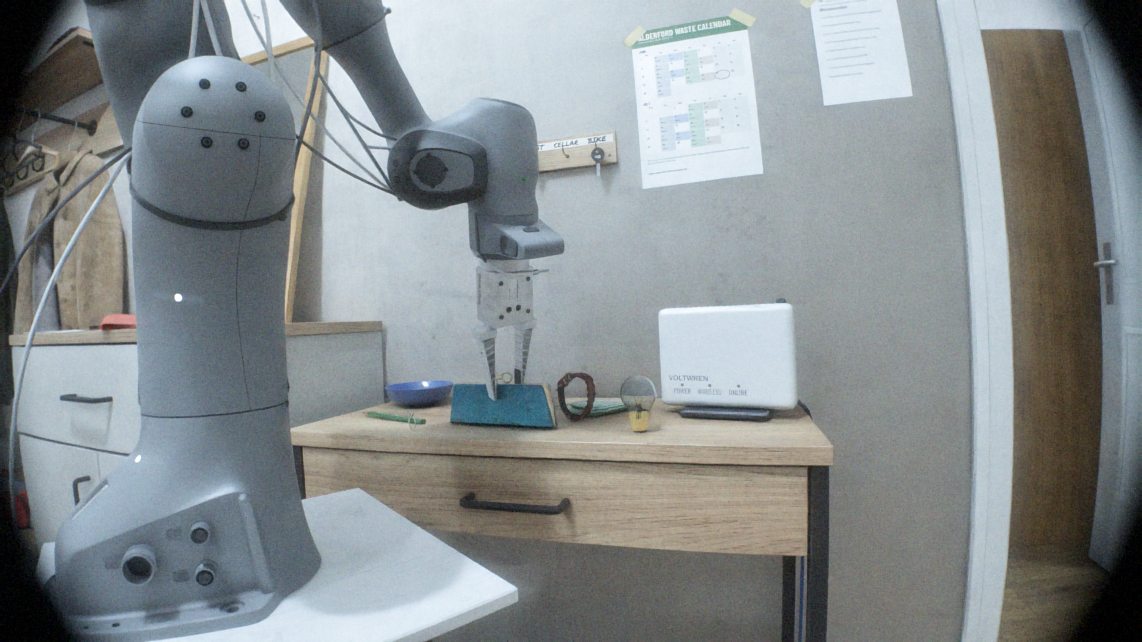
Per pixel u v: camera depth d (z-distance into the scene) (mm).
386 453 704
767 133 885
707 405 739
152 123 283
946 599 797
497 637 1024
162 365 339
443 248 1058
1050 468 1735
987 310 775
